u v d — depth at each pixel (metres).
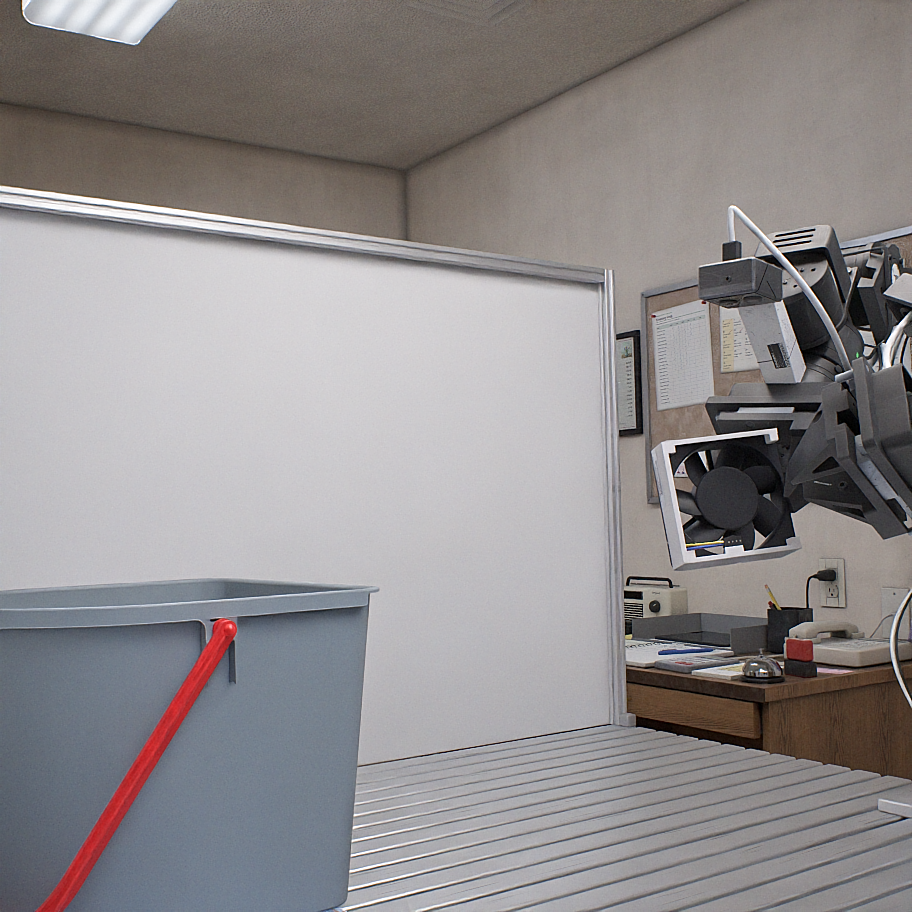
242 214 3.961
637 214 3.275
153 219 1.351
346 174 4.200
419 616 1.560
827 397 0.705
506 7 2.917
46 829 0.821
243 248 1.437
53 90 3.434
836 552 2.697
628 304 3.304
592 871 1.035
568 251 3.532
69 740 0.820
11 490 1.261
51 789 0.820
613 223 3.360
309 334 1.485
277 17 2.970
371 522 1.524
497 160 3.847
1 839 0.827
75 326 1.311
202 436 1.393
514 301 1.683
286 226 1.451
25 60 3.203
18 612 0.812
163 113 3.656
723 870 1.032
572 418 1.736
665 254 3.180
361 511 1.516
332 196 4.163
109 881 0.826
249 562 1.420
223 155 3.932
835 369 0.815
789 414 0.775
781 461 0.805
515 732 1.643
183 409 1.381
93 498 1.313
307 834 0.923
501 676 1.634
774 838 1.136
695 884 0.992
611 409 1.756
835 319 0.809
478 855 1.092
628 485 3.298
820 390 0.784
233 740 0.879
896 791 1.293
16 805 0.823
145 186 3.771
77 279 1.315
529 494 1.681
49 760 0.820
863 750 2.267
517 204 3.752
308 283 1.488
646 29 3.095
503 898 0.968
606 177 3.387
